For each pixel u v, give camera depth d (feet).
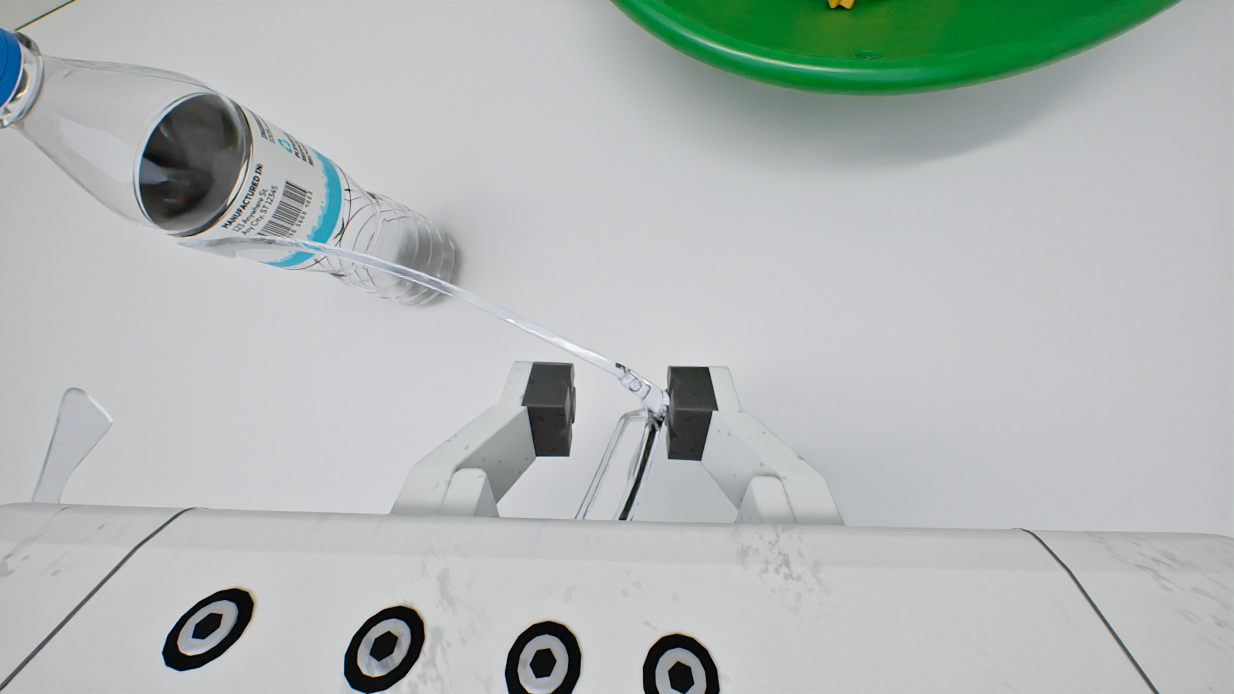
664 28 0.626
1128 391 0.723
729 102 0.880
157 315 1.120
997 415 0.757
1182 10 0.744
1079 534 0.193
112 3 1.228
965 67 0.544
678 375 0.316
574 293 0.914
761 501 0.227
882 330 0.800
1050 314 0.752
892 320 0.798
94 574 0.166
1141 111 0.746
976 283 0.776
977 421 0.762
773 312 0.838
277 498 1.017
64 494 1.140
